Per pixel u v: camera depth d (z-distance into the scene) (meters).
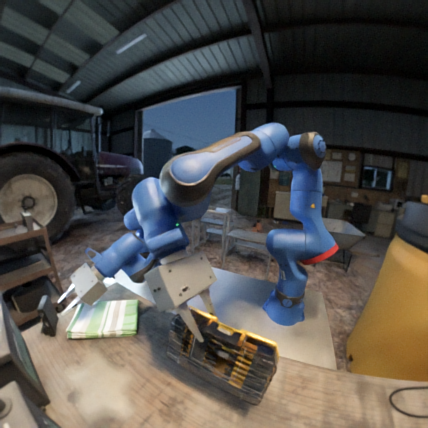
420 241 0.540
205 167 0.286
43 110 2.263
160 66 4.986
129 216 0.767
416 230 0.567
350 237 1.888
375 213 3.465
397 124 3.296
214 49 4.104
